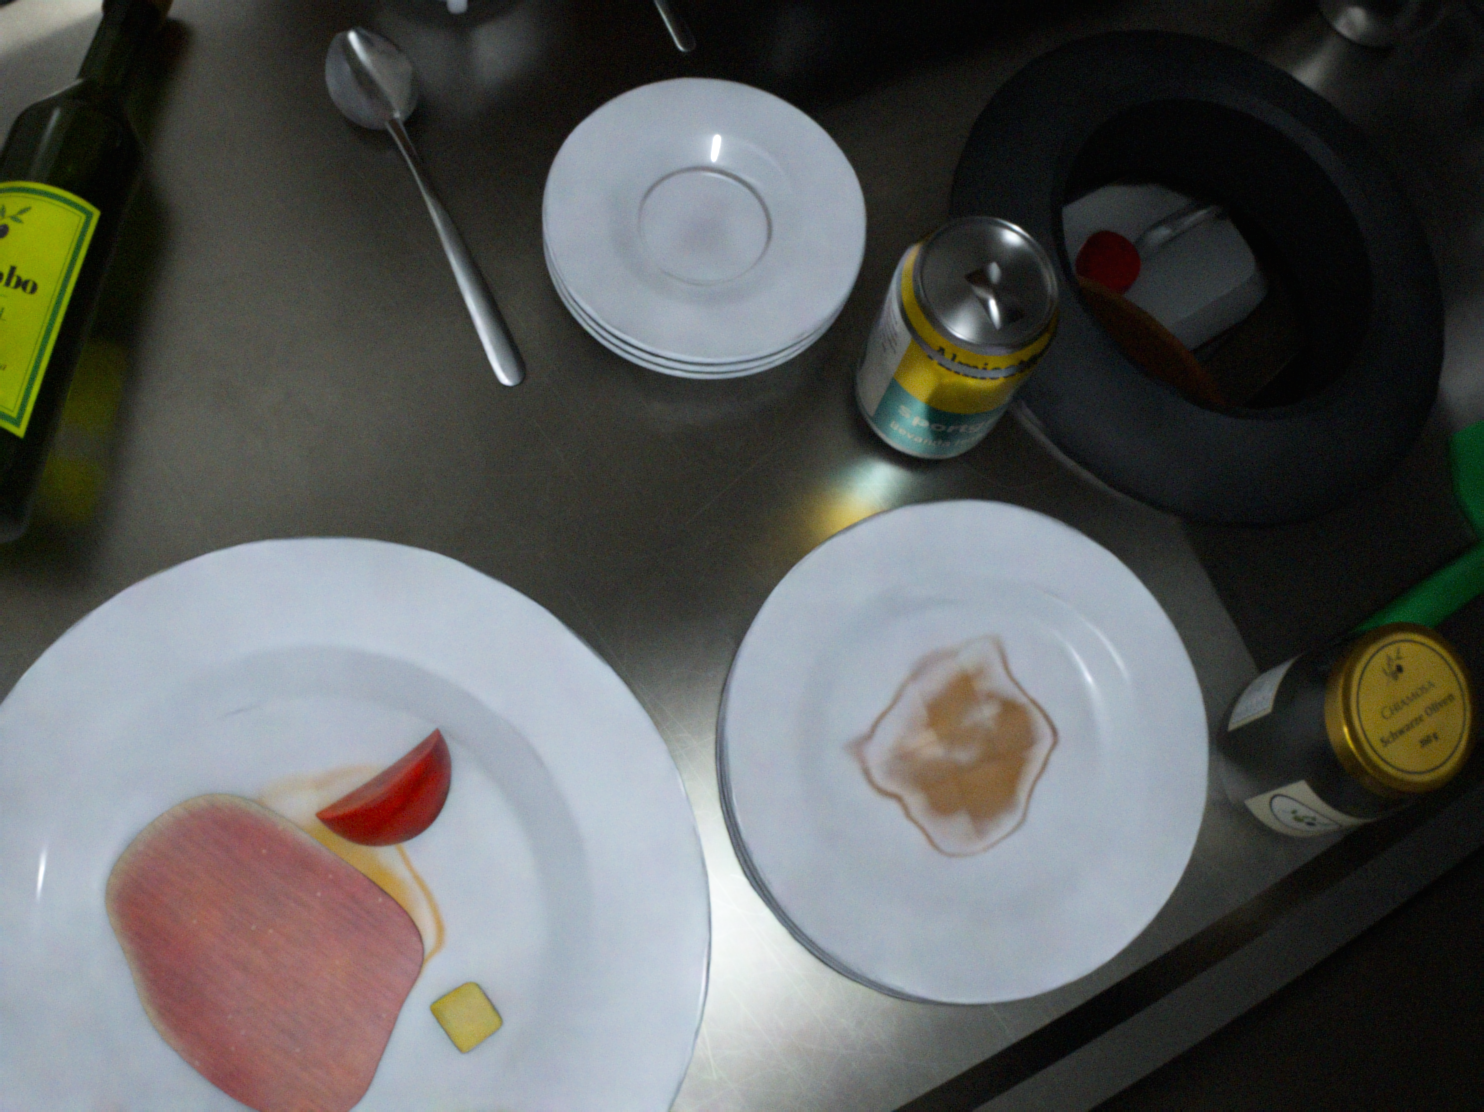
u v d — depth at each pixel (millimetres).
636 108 650
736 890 596
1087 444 634
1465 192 688
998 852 574
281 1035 550
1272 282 1642
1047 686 592
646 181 652
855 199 637
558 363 655
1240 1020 562
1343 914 570
